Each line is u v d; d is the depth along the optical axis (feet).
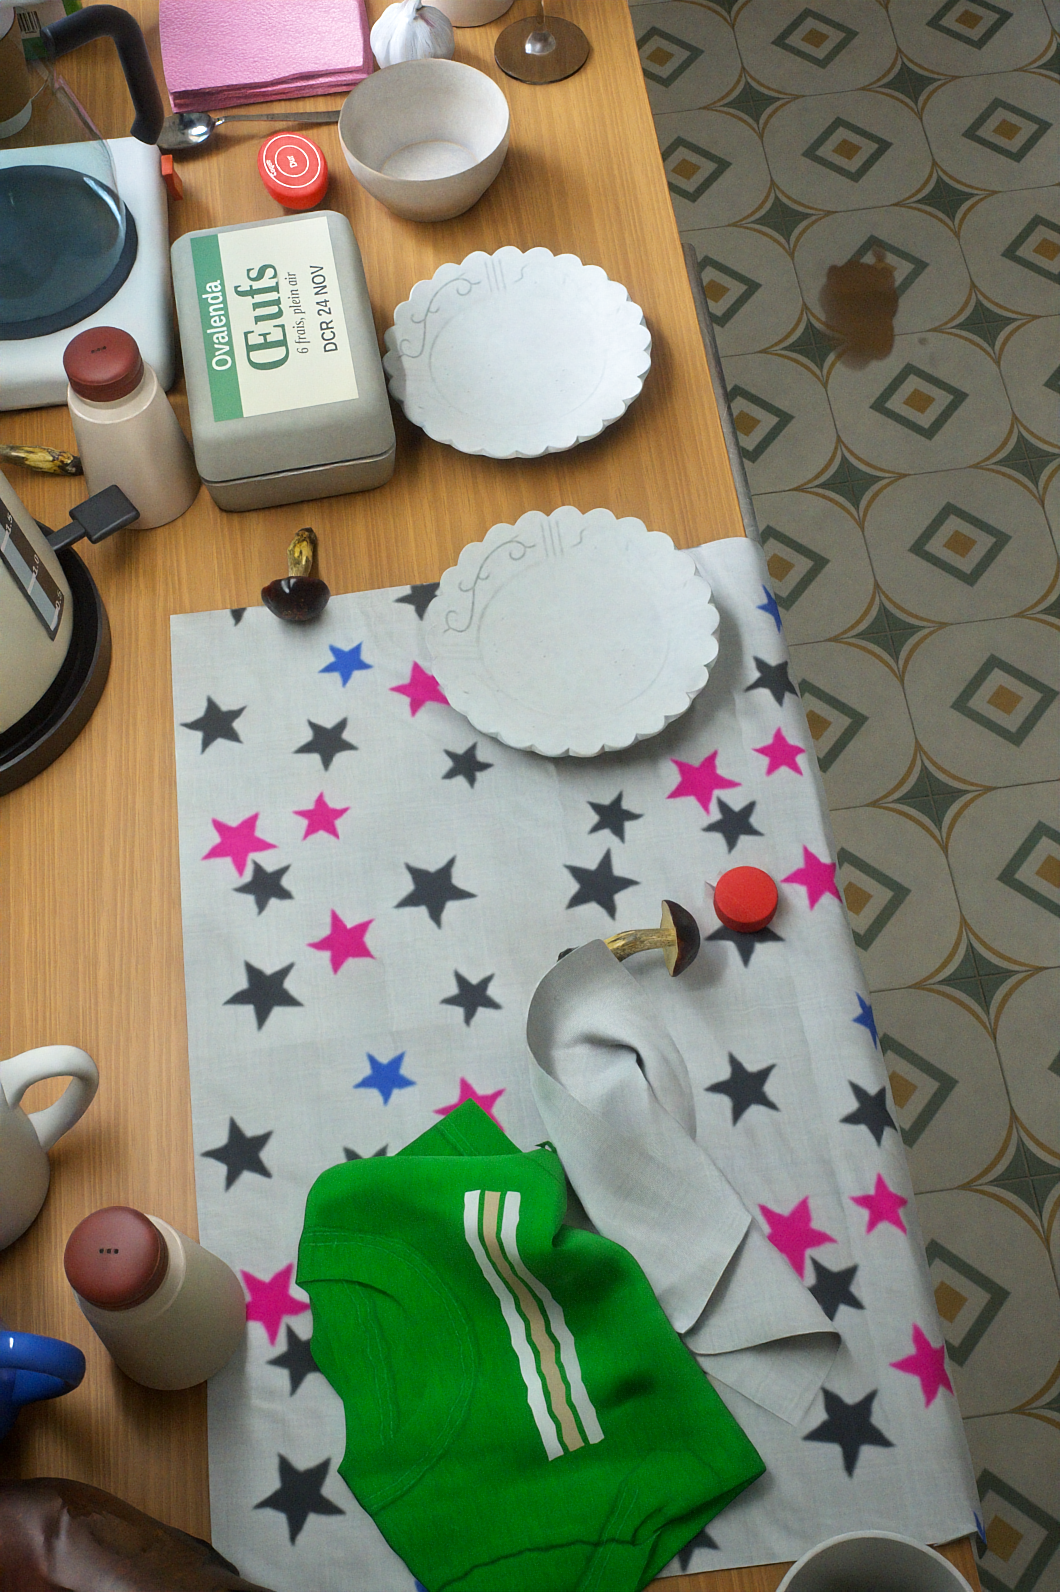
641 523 3.373
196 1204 2.913
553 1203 2.753
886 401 7.336
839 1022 3.006
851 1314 2.800
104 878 3.177
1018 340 7.454
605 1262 2.754
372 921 3.121
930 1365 2.763
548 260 3.682
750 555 3.427
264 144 3.846
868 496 7.131
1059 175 7.852
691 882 3.134
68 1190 2.930
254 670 3.355
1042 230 7.716
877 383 7.379
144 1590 2.495
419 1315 2.803
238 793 3.241
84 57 4.095
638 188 3.863
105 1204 2.918
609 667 3.288
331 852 3.183
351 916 3.127
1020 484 7.133
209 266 3.500
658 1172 2.868
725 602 3.379
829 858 3.156
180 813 3.227
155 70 4.069
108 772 3.272
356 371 3.374
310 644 3.376
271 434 3.338
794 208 7.816
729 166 7.938
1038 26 8.262
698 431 3.571
